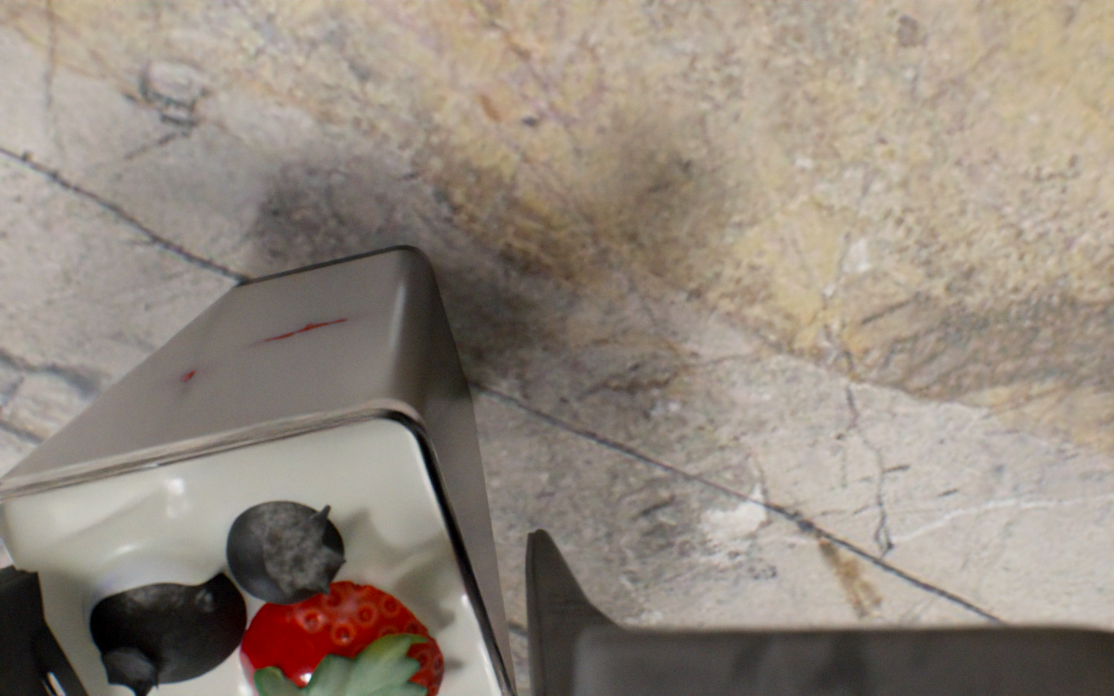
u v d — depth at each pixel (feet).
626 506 0.698
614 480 0.688
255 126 0.575
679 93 0.578
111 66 0.558
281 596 0.388
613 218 0.609
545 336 0.640
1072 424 0.686
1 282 0.608
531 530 0.703
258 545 0.381
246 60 0.560
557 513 0.698
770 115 0.586
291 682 0.405
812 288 0.634
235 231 0.601
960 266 0.632
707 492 0.696
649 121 0.584
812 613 0.746
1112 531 0.726
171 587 0.389
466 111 0.577
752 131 0.590
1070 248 0.631
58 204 0.589
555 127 0.583
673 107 0.582
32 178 0.582
